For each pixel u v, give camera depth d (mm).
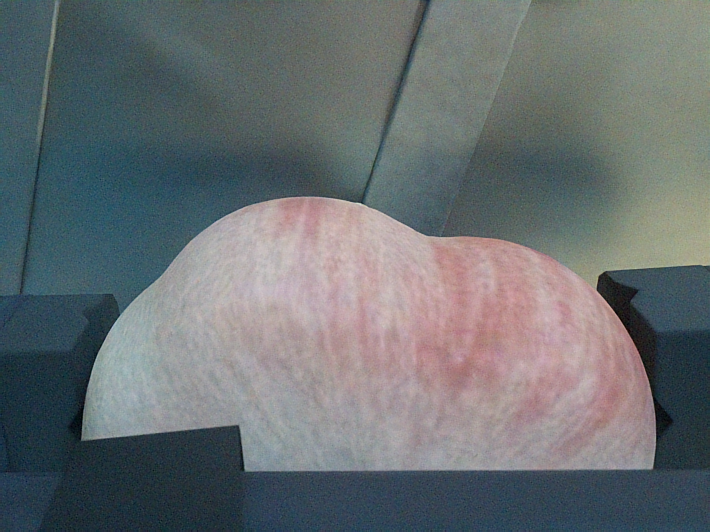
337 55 111
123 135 122
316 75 112
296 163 118
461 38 105
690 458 75
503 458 63
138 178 124
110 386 74
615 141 108
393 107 111
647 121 106
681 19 101
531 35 105
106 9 115
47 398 83
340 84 112
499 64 105
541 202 113
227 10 111
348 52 110
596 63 105
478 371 63
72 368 82
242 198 122
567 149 109
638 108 106
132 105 119
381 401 63
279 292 65
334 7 108
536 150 110
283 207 73
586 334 65
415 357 63
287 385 64
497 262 71
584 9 103
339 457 64
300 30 111
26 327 88
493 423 62
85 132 123
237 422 66
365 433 64
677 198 109
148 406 70
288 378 64
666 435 75
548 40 105
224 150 119
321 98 113
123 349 75
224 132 118
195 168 121
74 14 116
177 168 122
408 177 114
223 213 123
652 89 104
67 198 127
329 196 119
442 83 108
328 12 109
